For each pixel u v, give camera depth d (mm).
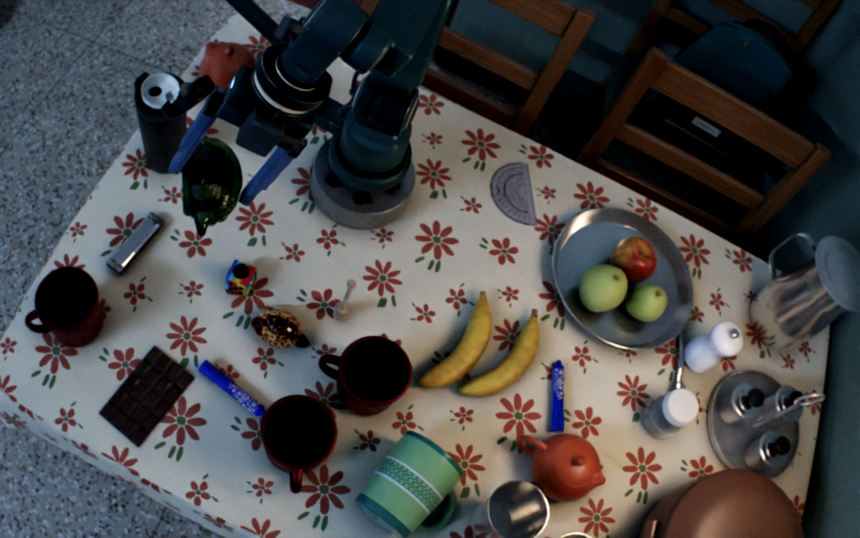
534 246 1129
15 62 1854
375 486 847
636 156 1667
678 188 1662
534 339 1027
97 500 1461
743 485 915
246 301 970
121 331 904
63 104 1843
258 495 868
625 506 989
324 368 935
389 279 1041
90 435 835
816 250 1031
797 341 1126
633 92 1220
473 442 973
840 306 1023
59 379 851
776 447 1009
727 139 1616
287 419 918
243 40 1153
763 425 1102
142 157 1016
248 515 854
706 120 1596
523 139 1214
